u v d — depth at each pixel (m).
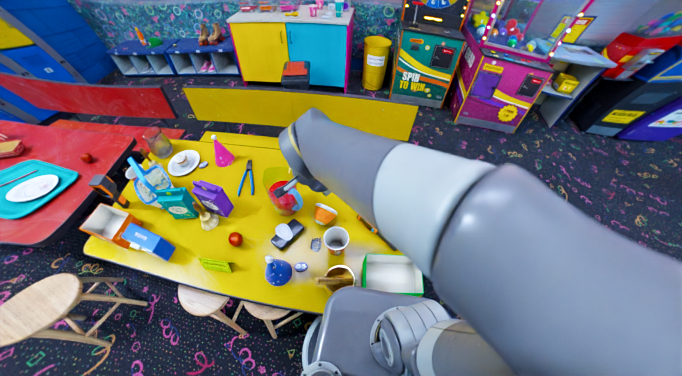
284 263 0.849
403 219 0.136
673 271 0.066
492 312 0.088
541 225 0.084
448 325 0.261
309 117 0.306
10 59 2.120
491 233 0.091
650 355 0.058
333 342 0.475
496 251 0.089
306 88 2.280
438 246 0.117
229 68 3.027
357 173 0.183
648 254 0.071
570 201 2.003
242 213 1.019
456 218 0.103
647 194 2.083
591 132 2.618
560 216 0.084
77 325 1.159
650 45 1.908
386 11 2.468
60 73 2.400
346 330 0.490
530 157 2.340
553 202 0.090
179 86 2.940
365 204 0.173
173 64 2.875
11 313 0.965
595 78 2.074
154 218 0.981
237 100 1.447
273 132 2.399
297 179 0.472
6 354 1.214
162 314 1.362
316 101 1.390
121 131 1.748
